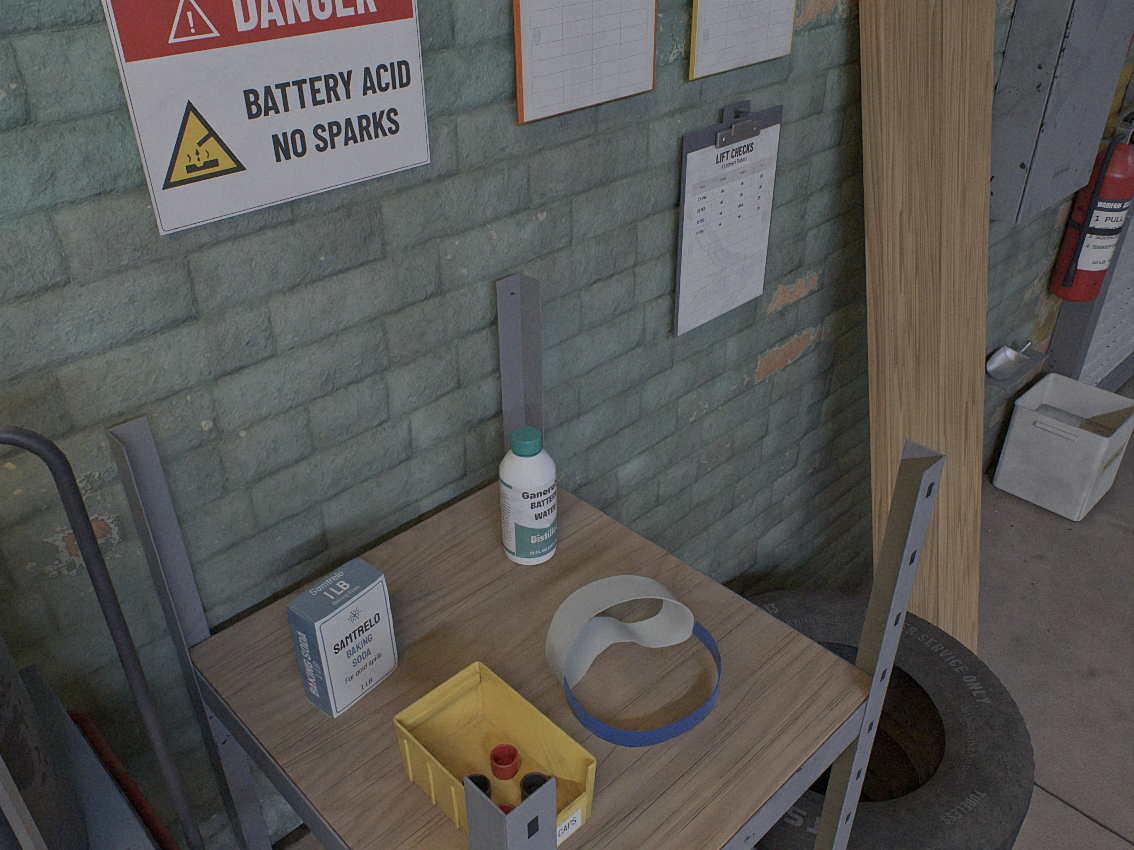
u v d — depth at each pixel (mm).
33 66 731
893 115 1487
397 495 1189
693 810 838
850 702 940
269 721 924
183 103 814
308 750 895
